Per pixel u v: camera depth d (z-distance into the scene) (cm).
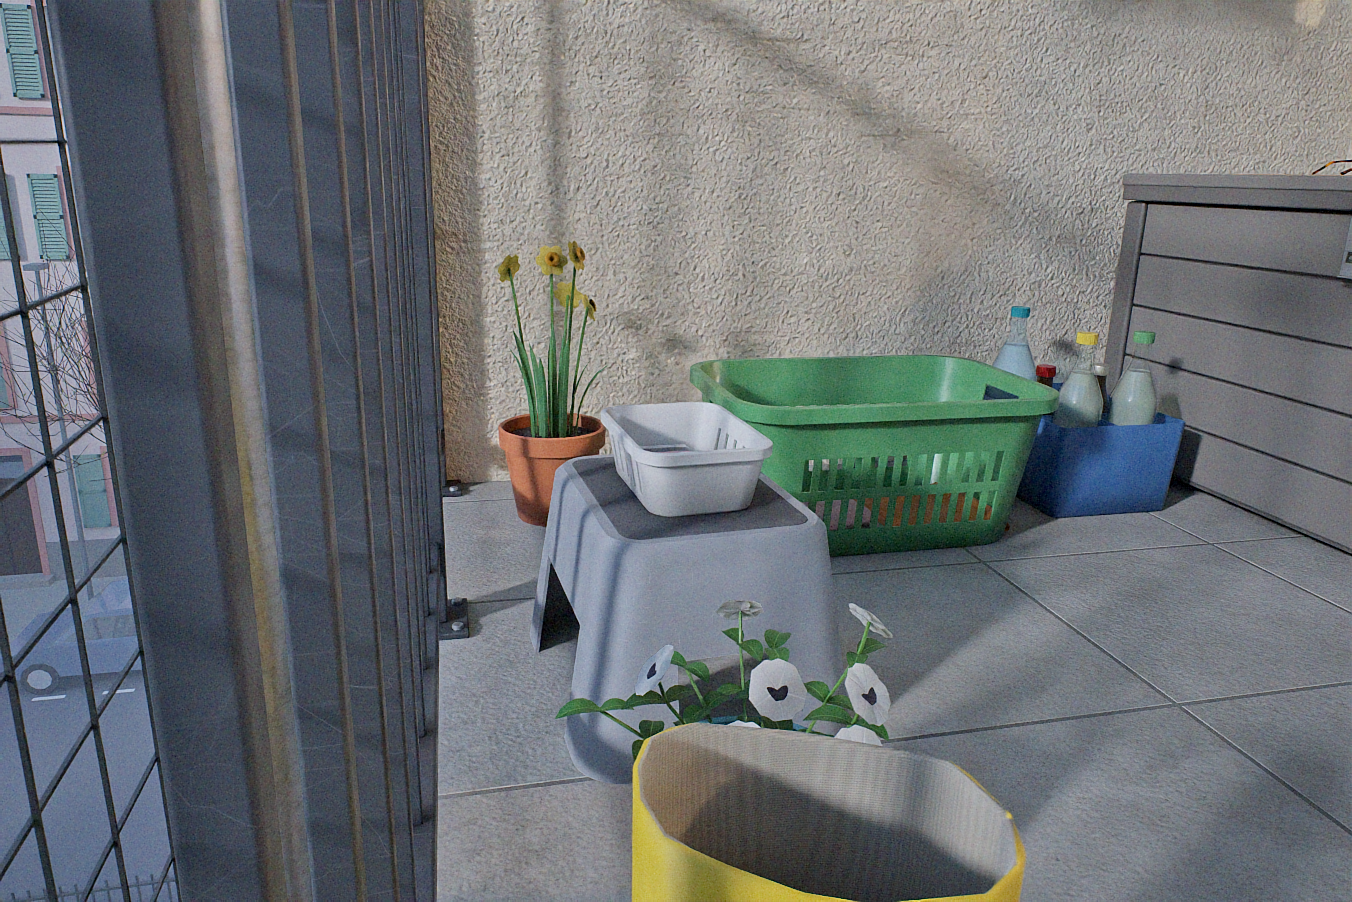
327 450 25.2
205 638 14.4
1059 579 135.1
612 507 94.7
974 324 185.3
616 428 97.4
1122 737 97.0
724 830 34.1
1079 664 111.4
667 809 32.4
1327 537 143.5
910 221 176.2
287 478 24.4
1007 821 30.5
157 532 13.8
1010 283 184.6
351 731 27.6
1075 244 185.6
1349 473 139.5
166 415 13.4
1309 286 144.6
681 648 87.5
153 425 13.3
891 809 34.3
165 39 12.2
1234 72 183.4
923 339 183.6
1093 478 158.2
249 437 38.4
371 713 38.2
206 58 34.3
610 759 87.5
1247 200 153.2
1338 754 95.0
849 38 164.3
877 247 176.1
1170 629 120.7
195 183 13.1
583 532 93.2
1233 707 103.0
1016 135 176.4
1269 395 152.9
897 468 137.0
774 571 89.3
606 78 156.8
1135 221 179.4
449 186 155.7
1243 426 157.9
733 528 89.9
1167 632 119.9
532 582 130.0
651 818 27.4
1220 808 86.3
